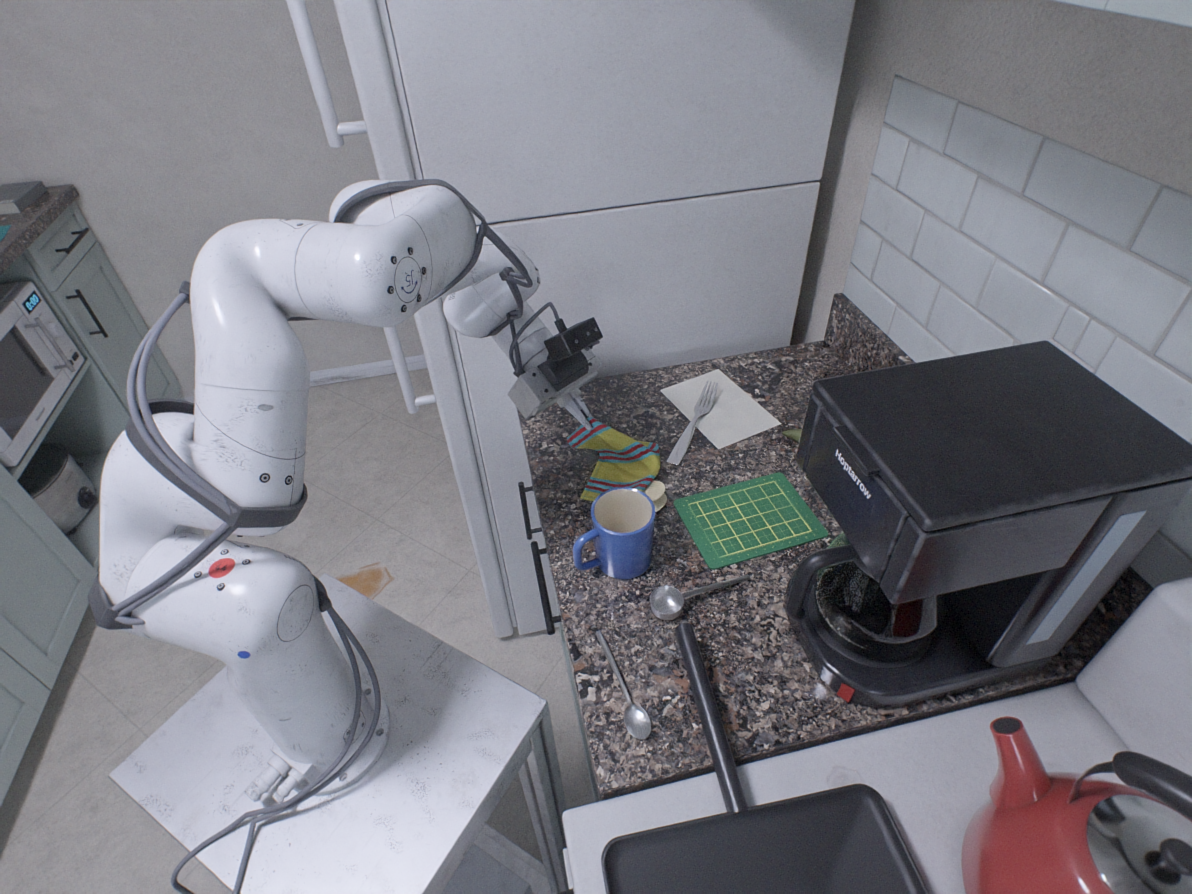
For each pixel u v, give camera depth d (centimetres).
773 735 70.8
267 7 193.6
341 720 67.4
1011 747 56.2
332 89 210.2
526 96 93.4
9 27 184.5
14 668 156.0
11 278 189.9
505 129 95.6
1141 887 48.0
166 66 197.4
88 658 184.1
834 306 121.0
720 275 119.5
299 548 210.5
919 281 99.5
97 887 142.3
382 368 278.1
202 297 51.4
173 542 57.2
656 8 90.0
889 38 97.2
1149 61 62.7
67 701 174.7
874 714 72.0
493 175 99.4
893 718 71.8
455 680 79.7
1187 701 61.2
